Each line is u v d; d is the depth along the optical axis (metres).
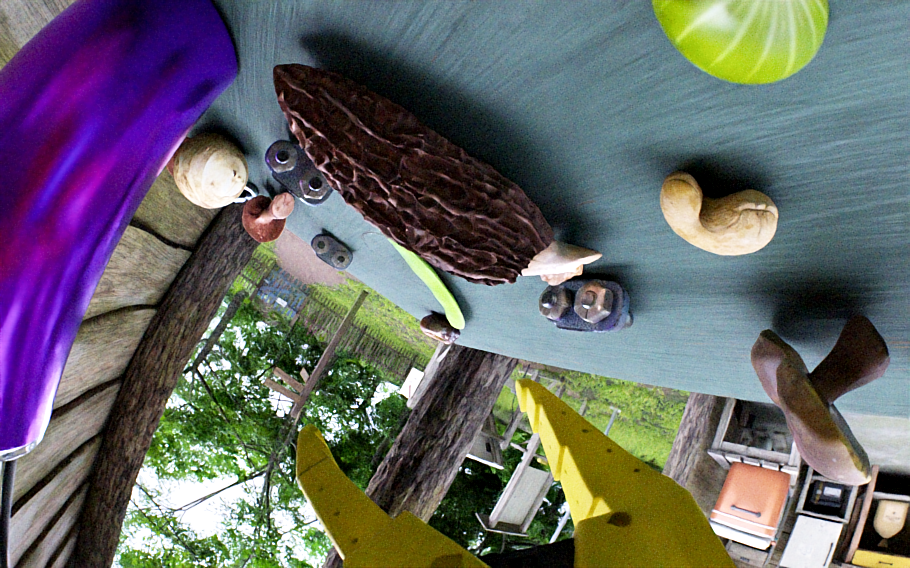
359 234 0.214
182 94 0.076
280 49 0.082
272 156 0.124
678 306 0.104
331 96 0.074
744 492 0.987
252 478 11.151
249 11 0.069
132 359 0.609
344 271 4.025
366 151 0.075
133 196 0.078
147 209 0.398
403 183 0.078
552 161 0.080
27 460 0.200
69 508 0.358
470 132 0.085
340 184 0.083
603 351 0.183
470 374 0.674
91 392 0.421
